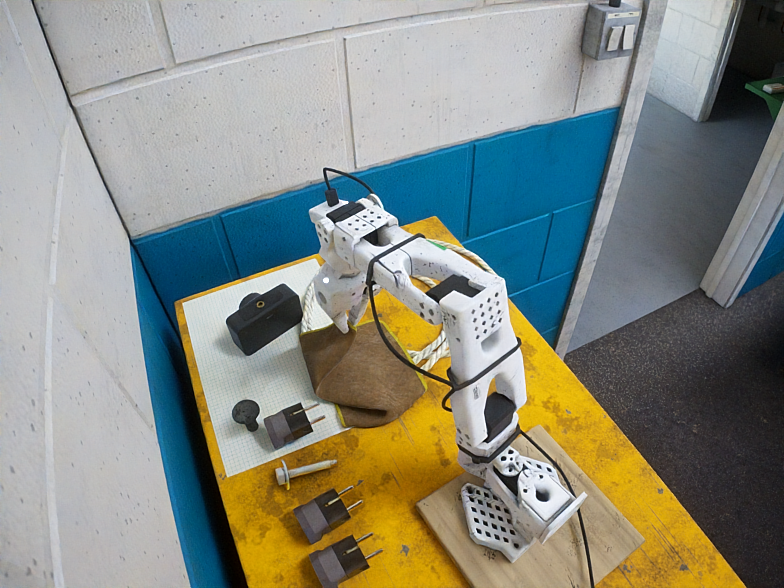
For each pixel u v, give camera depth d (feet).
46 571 0.633
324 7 2.031
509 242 3.633
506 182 3.219
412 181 2.883
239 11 1.892
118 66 1.817
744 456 5.243
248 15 1.919
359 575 1.532
